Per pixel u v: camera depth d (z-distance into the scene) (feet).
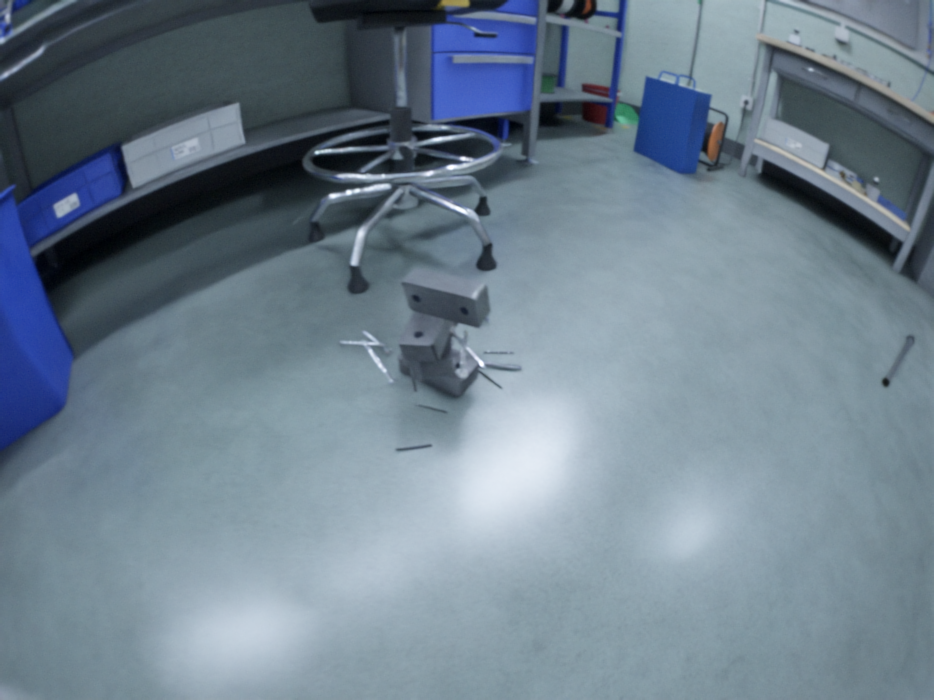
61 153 2.609
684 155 5.125
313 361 2.192
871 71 3.539
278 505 1.532
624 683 1.018
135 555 1.194
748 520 1.482
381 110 4.383
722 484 1.644
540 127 6.753
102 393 1.859
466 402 2.023
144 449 1.626
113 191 2.643
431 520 1.548
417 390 2.070
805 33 4.291
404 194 2.946
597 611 1.253
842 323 2.704
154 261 3.090
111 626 0.893
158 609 1.045
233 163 4.504
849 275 3.495
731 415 1.963
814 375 2.198
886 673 0.623
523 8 3.400
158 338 2.278
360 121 3.978
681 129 4.961
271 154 4.814
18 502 1.112
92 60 2.182
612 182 4.605
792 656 0.932
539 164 4.925
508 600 1.302
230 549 1.339
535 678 1.064
